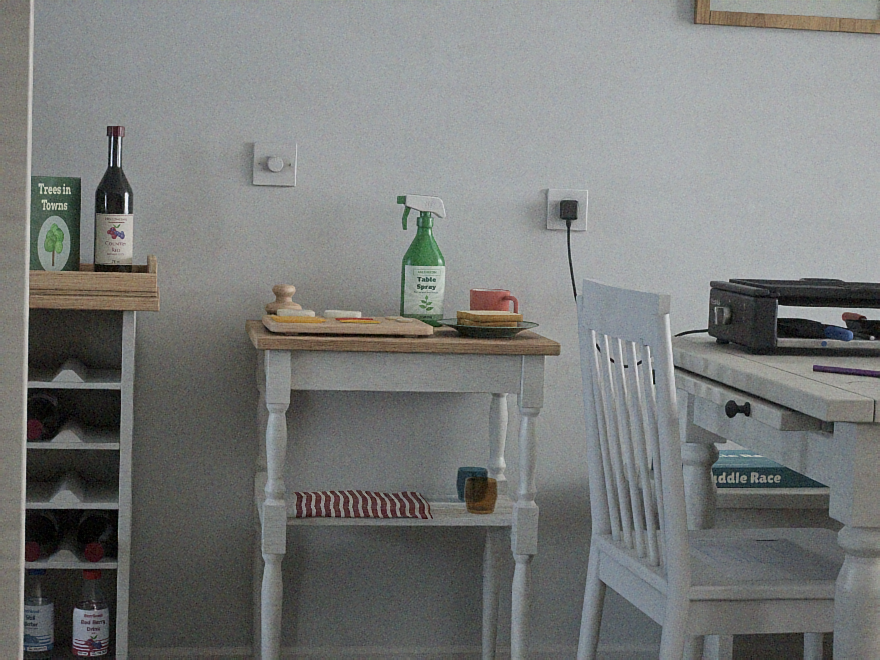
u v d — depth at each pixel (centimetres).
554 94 351.7
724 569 263.0
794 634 370.9
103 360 339.0
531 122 351.5
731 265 361.2
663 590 253.4
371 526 353.6
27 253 45.0
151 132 339.2
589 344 278.8
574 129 353.1
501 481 350.2
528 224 353.3
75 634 326.4
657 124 355.8
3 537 45.5
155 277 310.1
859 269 365.9
